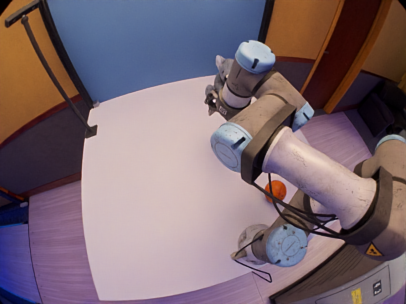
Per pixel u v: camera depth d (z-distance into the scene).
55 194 1.291
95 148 0.579
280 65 0.997
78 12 0.293
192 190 0.514
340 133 1.811
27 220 1.078
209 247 0.431
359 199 0.102
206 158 0.570
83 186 0.500
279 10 0.596
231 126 0.176
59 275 0.877
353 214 0.104
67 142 0.939
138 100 0.710
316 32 0.743
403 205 0.067
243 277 1.055
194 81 0.781
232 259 0.375
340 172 0.122
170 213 0.477
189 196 0.505
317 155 0.140
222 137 0.173
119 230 0.439
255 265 0.403
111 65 0.568
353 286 0.512
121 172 0.535
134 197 0.495
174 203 0.492
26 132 0.654
